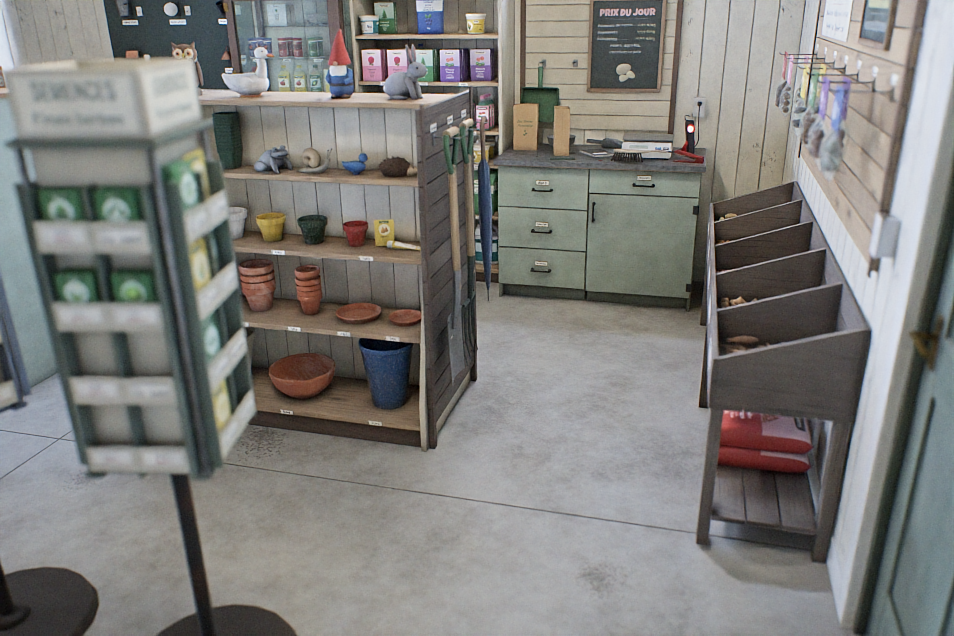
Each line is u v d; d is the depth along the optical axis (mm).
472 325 3592
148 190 1563
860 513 2247
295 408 3461
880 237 2143
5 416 3679
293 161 3403
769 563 2640
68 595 2499
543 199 4746
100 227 1575
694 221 4555
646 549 2717
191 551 2064
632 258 4734
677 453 3290
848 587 2317
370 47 5189
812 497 2986
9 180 3722
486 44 5085
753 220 3915
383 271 3483
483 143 3354
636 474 3149
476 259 5401
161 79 1589
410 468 3215
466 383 3881
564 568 2633
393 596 2520
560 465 3218
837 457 2485
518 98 5171
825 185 3223
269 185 3477
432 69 4909
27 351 3911
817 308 2746
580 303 4944
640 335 4457
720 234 3983
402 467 3222
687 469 3177
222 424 1847
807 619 2400
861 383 2379
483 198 3446
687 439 3394
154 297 1659
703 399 3638
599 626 2386
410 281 3466
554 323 4643
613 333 4490
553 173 4671
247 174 3276
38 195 1567
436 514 2922
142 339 1721
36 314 3946
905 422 2067
